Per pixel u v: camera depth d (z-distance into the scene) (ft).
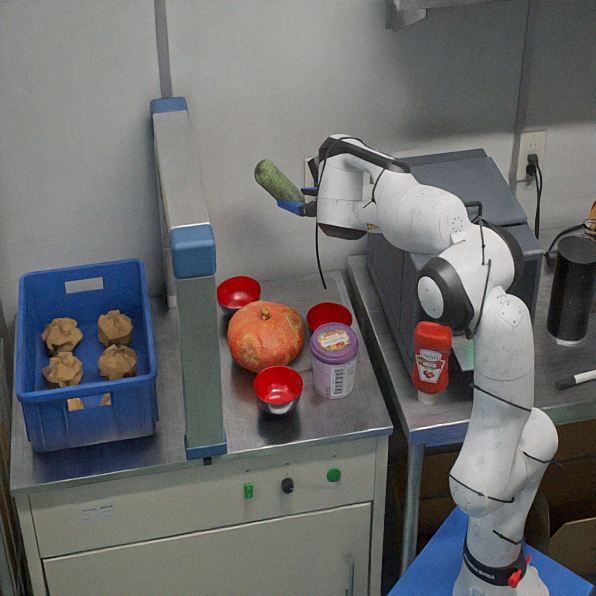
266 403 7.544
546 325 8.327
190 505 7.642
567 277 7.912
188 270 6.564
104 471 7.295
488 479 6.222
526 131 8.826
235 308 8.327
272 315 7.996
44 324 8.341
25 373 7.480
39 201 8.210
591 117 8.891
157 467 7.346
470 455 6.287
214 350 6.932
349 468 7.790
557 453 9.664
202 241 6.502
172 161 7.208
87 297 8.303
